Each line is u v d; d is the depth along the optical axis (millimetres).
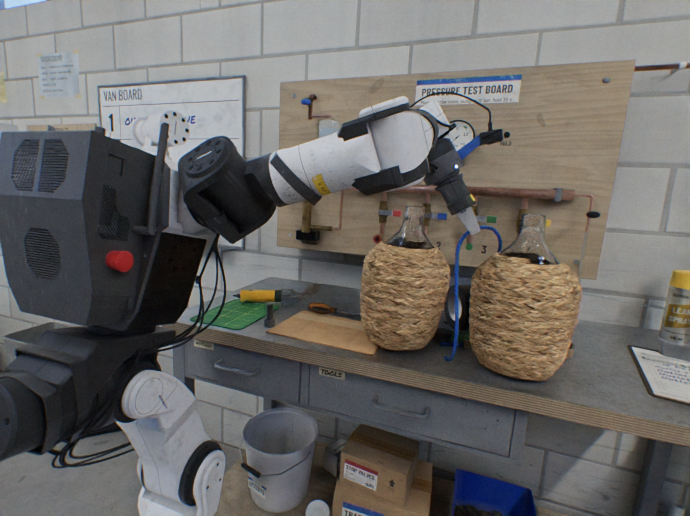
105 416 643
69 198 526
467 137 1106
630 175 1131
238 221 656
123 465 1703
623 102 1002
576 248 1092
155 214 591
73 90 1874
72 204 525
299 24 1419
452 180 779
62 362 569
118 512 1459
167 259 653
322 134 1239
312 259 1551
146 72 1705
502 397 760
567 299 716
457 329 802
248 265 1666
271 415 1443
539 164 1093
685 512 1212
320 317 1118
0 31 2000
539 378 771
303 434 1431
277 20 1447
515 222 1138
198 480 854
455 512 1263
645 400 736
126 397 653
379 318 868
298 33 1426
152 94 1691
